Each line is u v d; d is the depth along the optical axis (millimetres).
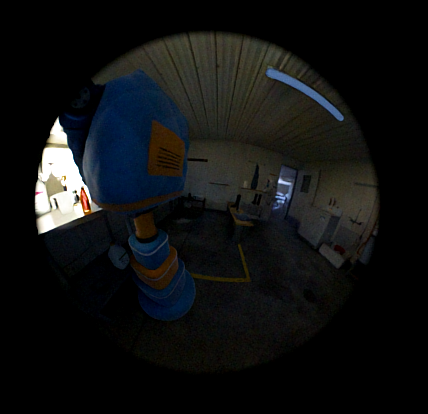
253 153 2332
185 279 629
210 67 354
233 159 2460
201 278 832
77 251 295
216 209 2965
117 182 129
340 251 607
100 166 100
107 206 144
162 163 228
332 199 1125
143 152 158
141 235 340
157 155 202
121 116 88
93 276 303
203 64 320
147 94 102
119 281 403
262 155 2311
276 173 2407
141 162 161
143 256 315
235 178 2619
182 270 529
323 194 1409
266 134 1490
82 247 355
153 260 340
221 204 2899
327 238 1011
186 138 323
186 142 331
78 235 336
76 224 172
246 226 1443
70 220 145
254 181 2419
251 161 2396
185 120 290
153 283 329
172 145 251
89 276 278
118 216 854
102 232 614
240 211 1975
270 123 1094
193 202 2973
